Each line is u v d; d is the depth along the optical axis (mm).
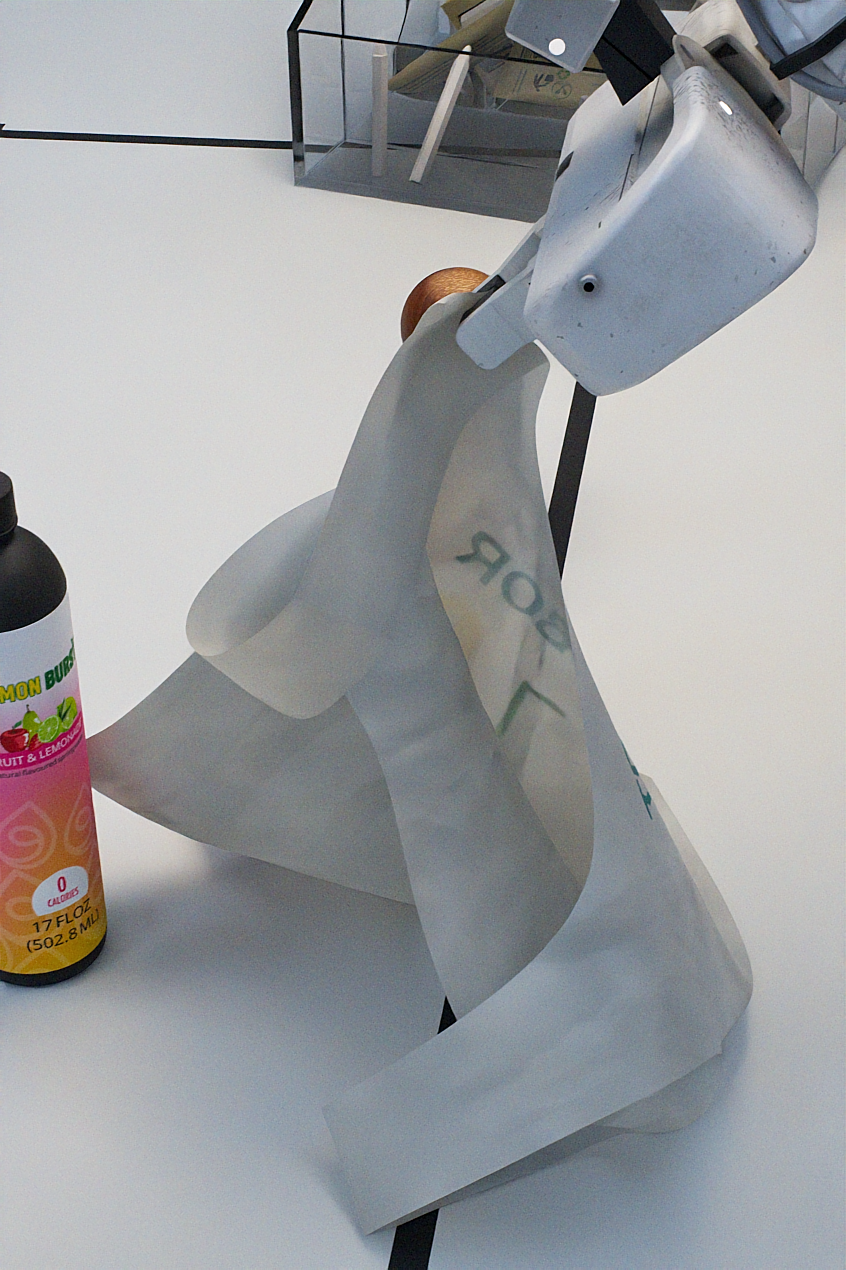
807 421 1250
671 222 634
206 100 1636
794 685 1053
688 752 1014
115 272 1412
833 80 674
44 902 873
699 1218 799
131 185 1518
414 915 929
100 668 1072
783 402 1267
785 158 682
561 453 1226
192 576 1135
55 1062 865
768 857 955
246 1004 889
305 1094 850
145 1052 869
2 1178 819
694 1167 818
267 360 1316
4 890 868
